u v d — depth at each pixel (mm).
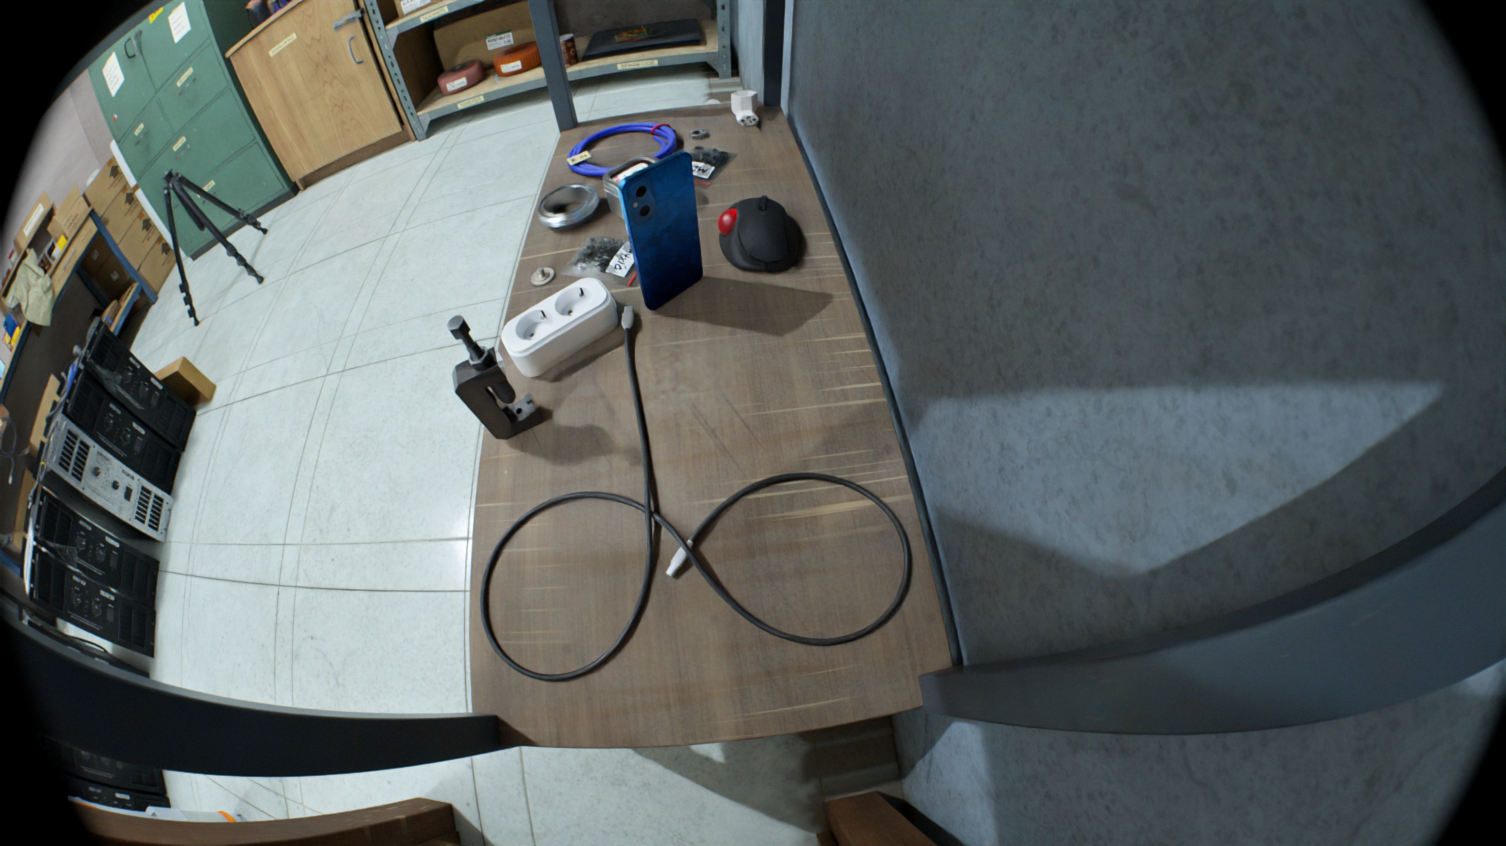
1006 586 292
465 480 728
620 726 313
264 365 849
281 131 1007
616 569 372
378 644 582
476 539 377
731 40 1565
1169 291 140
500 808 487
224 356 872
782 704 326
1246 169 88
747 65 1214
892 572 376
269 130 968
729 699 327
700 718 319
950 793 375
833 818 471
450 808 467
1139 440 169
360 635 584
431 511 698
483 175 1174
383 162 1308
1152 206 138
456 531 685
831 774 543
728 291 513
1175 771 125
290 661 535
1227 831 82
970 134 256
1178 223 127
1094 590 202
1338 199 56
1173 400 147
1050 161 192
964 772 348
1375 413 57
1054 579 238
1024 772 252
